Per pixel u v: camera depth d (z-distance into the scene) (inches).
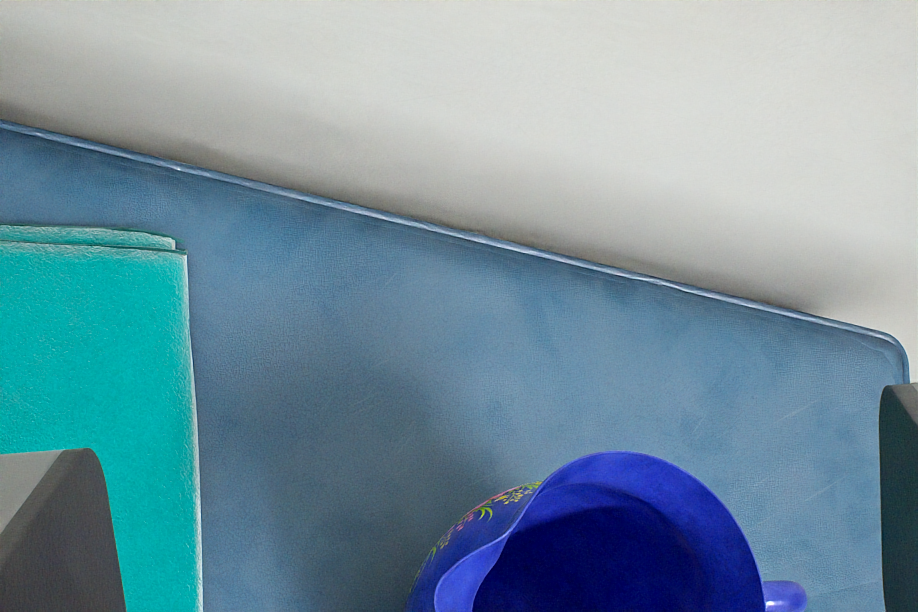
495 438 25.79
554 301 27.12
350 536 24.27
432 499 25.01
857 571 27.69
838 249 29.68
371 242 26.14
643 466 21.37
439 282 26.33
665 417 27.20
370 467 24.77
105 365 23.27
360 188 28.46
